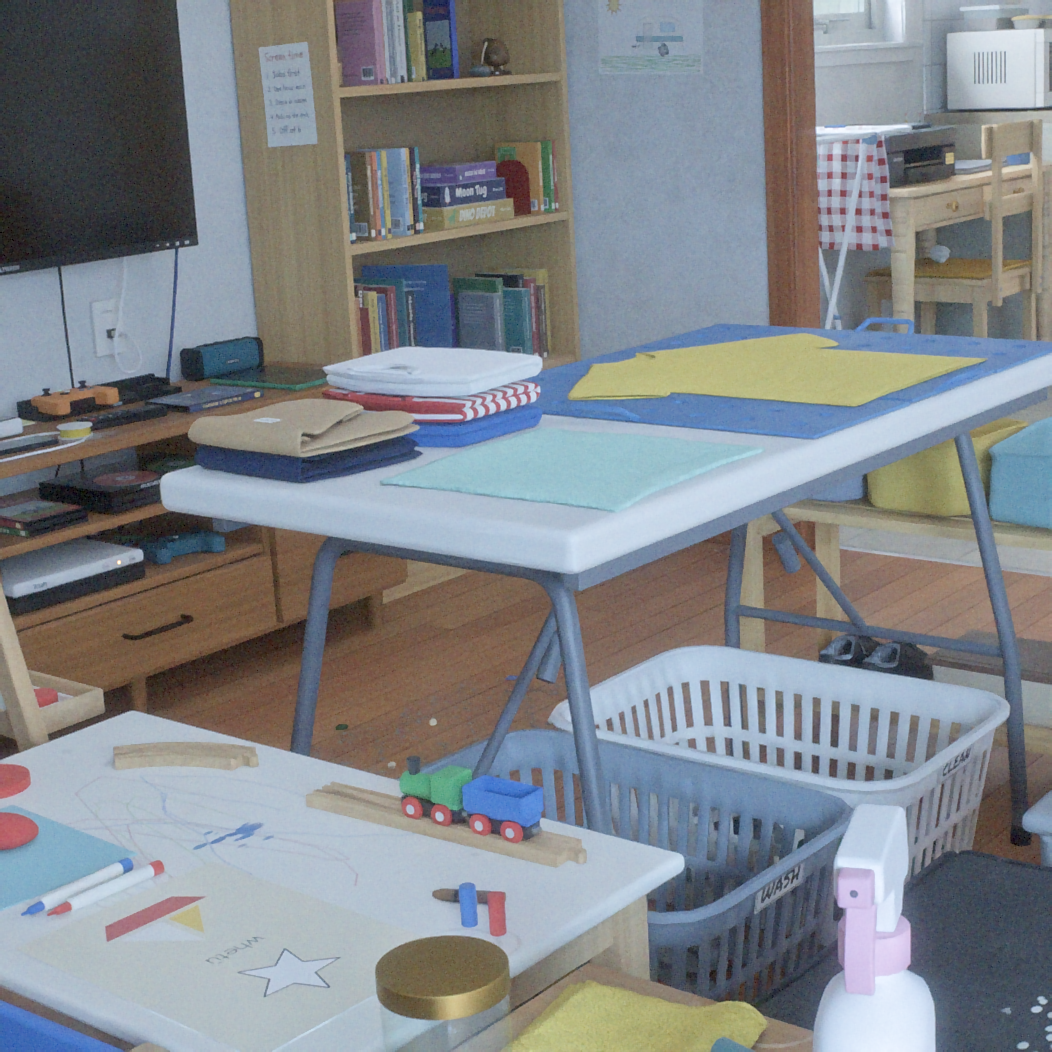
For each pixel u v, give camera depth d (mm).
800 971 1636
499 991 1088
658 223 4533
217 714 3602
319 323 4130
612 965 1654
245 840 1736
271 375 3937
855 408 2291
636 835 2690
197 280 4121
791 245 4307
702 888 2512
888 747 3245
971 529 2901
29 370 3803
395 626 4097
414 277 4414
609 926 1639
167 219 3863
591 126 4592
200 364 3968
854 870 884
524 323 4575
